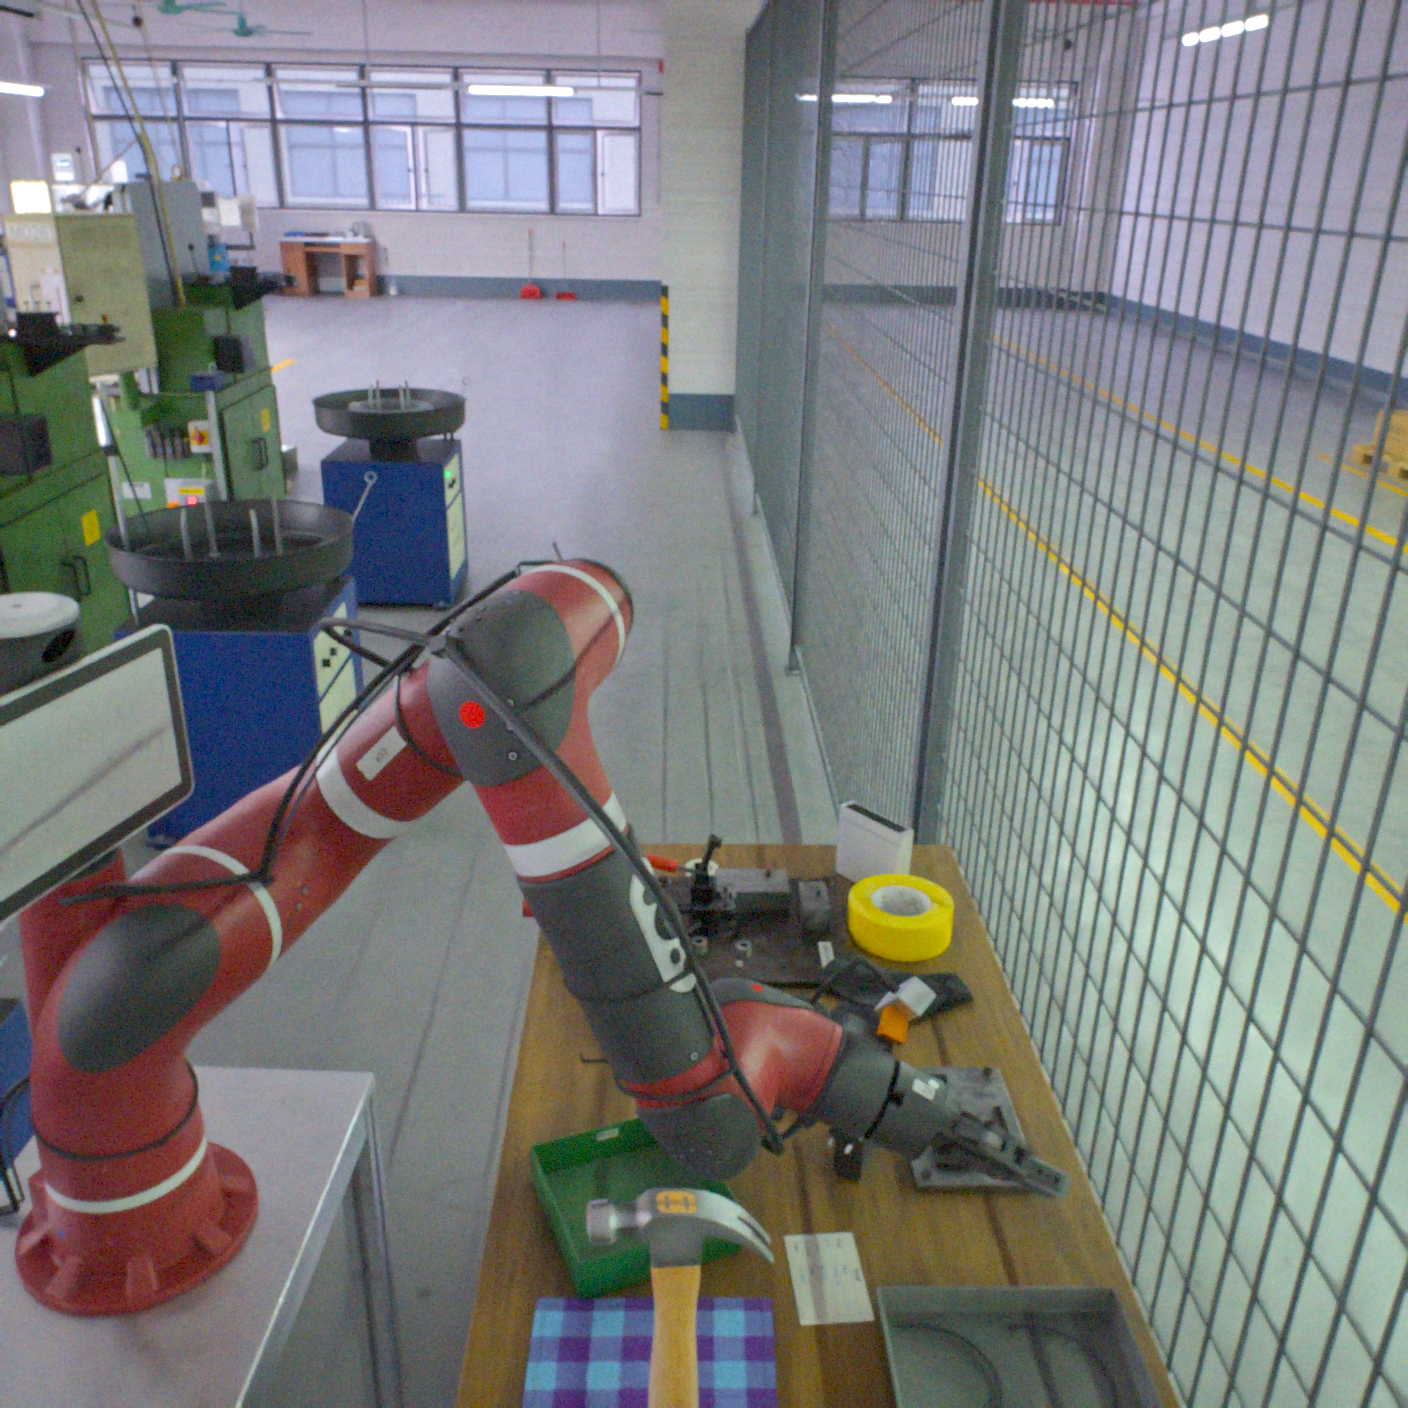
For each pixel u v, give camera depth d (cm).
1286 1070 98.0
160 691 107.6
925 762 228.5
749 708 443.8
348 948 303.2
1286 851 97.7
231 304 582.0
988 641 513.0
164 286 565.8
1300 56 1238.5
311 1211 120.6
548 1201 119.4
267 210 1776.0
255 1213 119.7
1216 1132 250.6
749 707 444.7
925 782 228.3
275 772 339.2
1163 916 323.8
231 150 1754.1
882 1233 121.1
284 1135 130.0
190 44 1686.1
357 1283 146.4
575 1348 108.5
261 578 316.2
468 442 860.4
